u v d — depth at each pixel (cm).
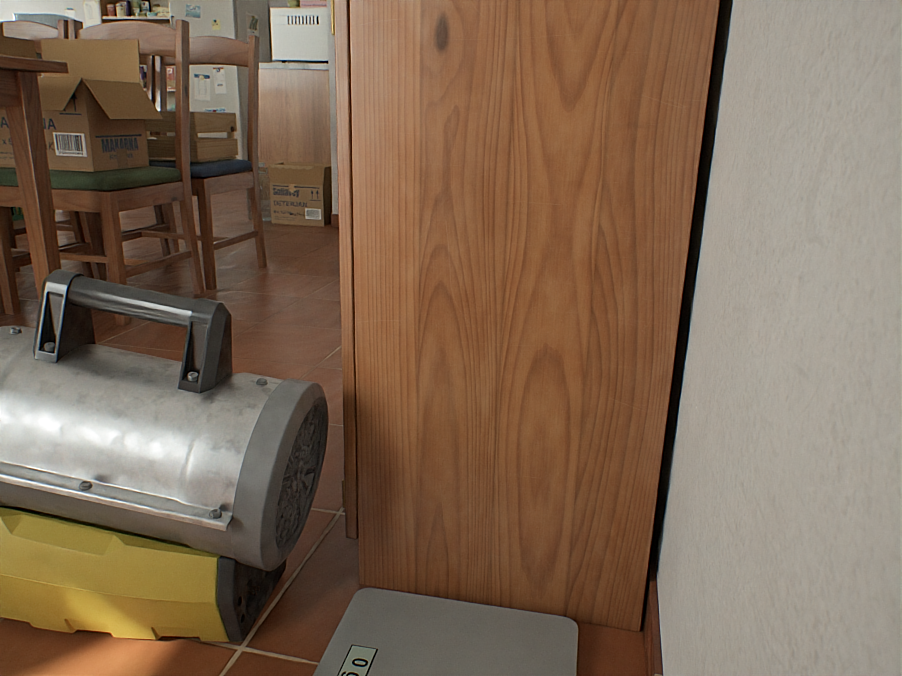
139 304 84.9
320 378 180.4
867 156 28.5
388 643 87.2
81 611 87.0
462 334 87.9
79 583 85.4
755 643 39.0
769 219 45.7
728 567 48.2
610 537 91.4
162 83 288.7
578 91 76.8
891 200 25.6
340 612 96.7
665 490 93.5
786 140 43.0
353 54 81.1
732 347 54.5
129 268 219.0
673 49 73.6
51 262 189.7
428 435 93.1
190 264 252.3
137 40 221.1
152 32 238.2
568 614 96.2
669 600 78.4
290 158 433.4
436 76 79.7
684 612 66.3
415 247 86.1
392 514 97.9
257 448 80.2
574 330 84.6
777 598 35.5
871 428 25.4
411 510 97.0
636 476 88.2
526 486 92.0
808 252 35.8
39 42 248.5
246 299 252.2
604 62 75.4
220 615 87.0
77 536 86.4
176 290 261.8
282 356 195.5
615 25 74.2
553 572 94.8
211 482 80.0
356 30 80.2
